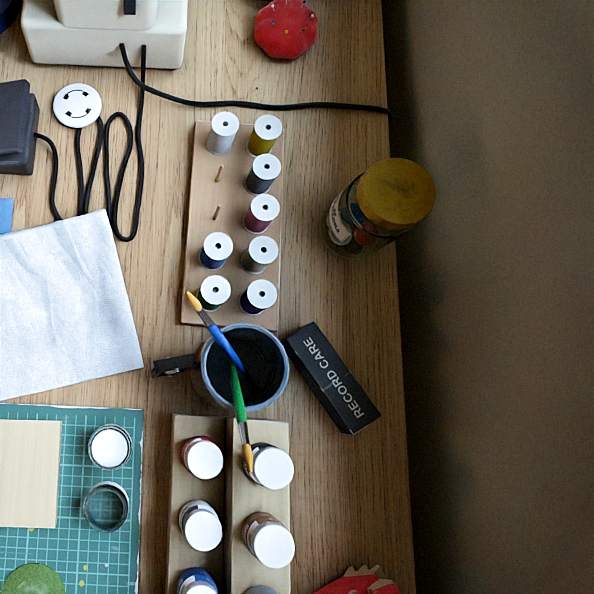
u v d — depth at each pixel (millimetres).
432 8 601
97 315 535
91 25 531
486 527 461
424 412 570
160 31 535
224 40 613
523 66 447
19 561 485
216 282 491
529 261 427
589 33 381
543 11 428
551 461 394
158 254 555
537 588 400
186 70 605
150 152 582
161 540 491
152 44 554
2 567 484
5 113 537
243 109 592
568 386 382
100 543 488
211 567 453
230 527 433
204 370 431
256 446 423
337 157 577
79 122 581
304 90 597
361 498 497
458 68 543
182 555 455
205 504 447
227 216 551
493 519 453
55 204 569
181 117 591
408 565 483
